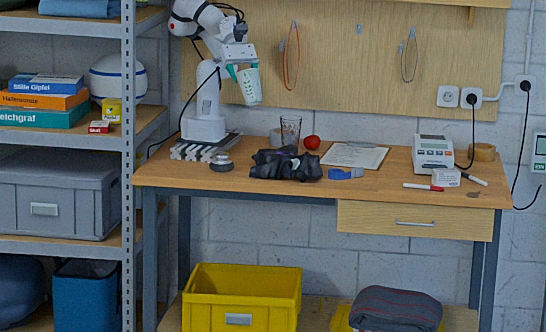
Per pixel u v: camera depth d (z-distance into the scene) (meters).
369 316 3.507
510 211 3.831
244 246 3.876
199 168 3.298
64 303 3.447
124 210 3.296
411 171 3.429
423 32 3.647
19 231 3.363
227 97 3.713
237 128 3.762
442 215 3.207
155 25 3.443
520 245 3.864
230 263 3.893
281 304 3.420
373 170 3.410
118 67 3.478
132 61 3.175
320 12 3.633
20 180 3.319
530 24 3.638
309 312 3.719
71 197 3.335
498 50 3.660
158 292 3.925
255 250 3.879
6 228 3.372
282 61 3.678
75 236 3.358
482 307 3.302
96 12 3.193
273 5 3.629
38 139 3.242
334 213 3.839
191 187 3.180
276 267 3.694
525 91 3.659
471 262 3.882
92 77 3.487
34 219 3.360
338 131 3.761
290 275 3.703
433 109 3.716
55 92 3.343
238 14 3.534
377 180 3.299
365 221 3.215
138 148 3.784
